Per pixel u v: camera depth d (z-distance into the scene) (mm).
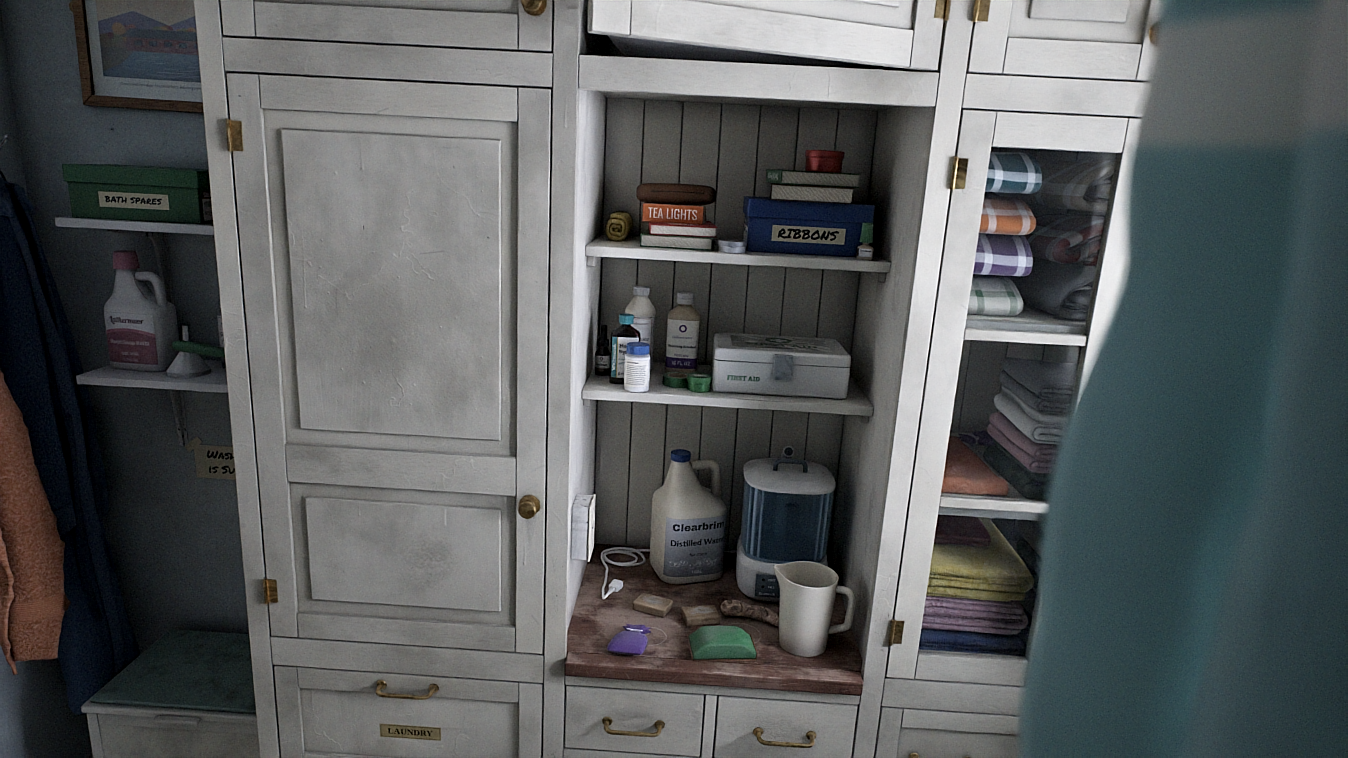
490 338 1404
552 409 1429
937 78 1271
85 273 1914
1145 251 260
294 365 1435
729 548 2013
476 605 1534
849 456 1833
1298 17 217
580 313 1555
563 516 1479
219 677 1909
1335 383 178
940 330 1369
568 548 1506
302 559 1529
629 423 1942
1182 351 252
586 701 1574
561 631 1538
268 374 1433
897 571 1481
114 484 2047
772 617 1684
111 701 1812
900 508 1451
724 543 1867
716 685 1535
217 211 1365
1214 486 247
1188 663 255
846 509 1831
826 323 1864
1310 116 179
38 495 1709
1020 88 1270
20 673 1934
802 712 1562
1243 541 197
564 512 1477
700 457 1957
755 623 1701
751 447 1945
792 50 1172
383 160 1336
